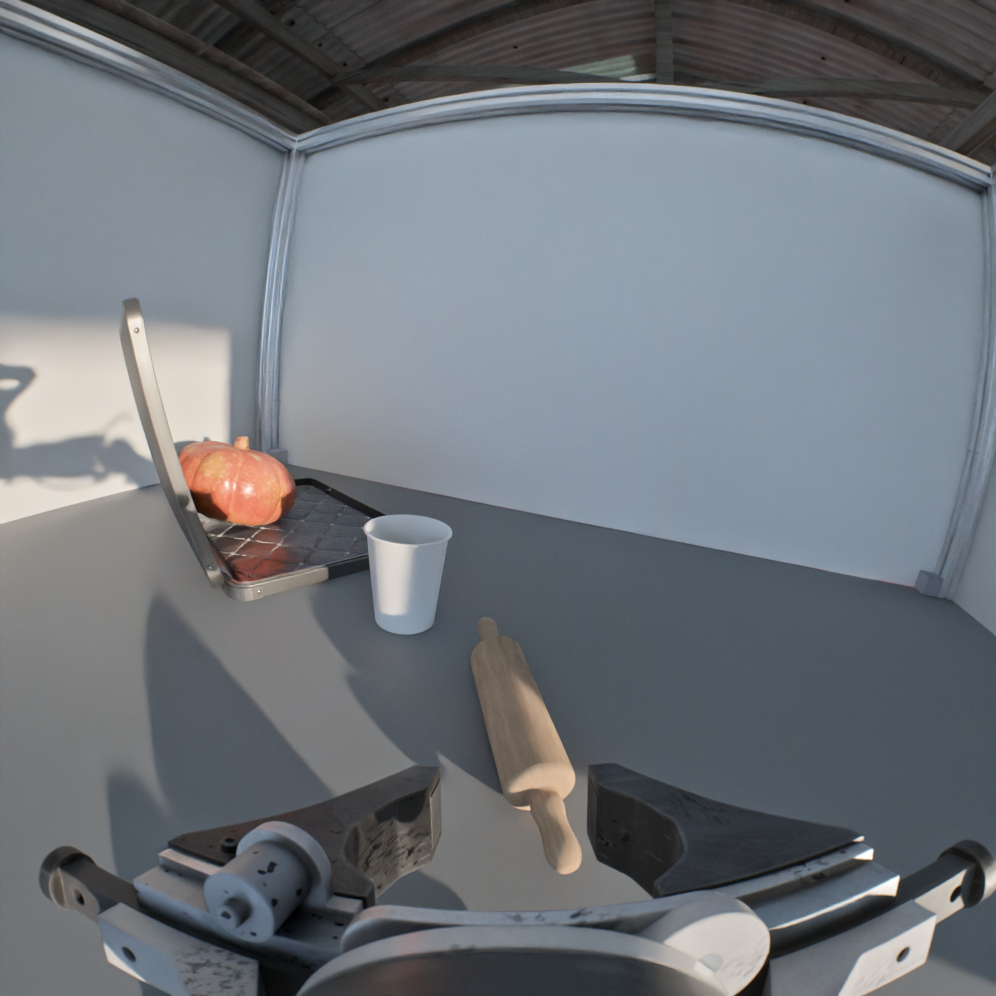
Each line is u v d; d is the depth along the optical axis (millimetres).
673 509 709
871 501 575
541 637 402
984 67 533
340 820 79
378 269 799
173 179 558
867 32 795
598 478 744
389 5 1285
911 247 448
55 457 503
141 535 490
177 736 214
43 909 77
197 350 747
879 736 243
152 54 790
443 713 289
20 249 352
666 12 1009
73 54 263
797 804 198
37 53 218
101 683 233
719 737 270
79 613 300
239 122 609
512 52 1777
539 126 627
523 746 218
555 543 657
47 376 461
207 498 466
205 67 1003
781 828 59
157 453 363
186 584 398
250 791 193
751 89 1016
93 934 80
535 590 498
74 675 228
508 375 759
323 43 1450
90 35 257
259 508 508
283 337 916
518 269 709
